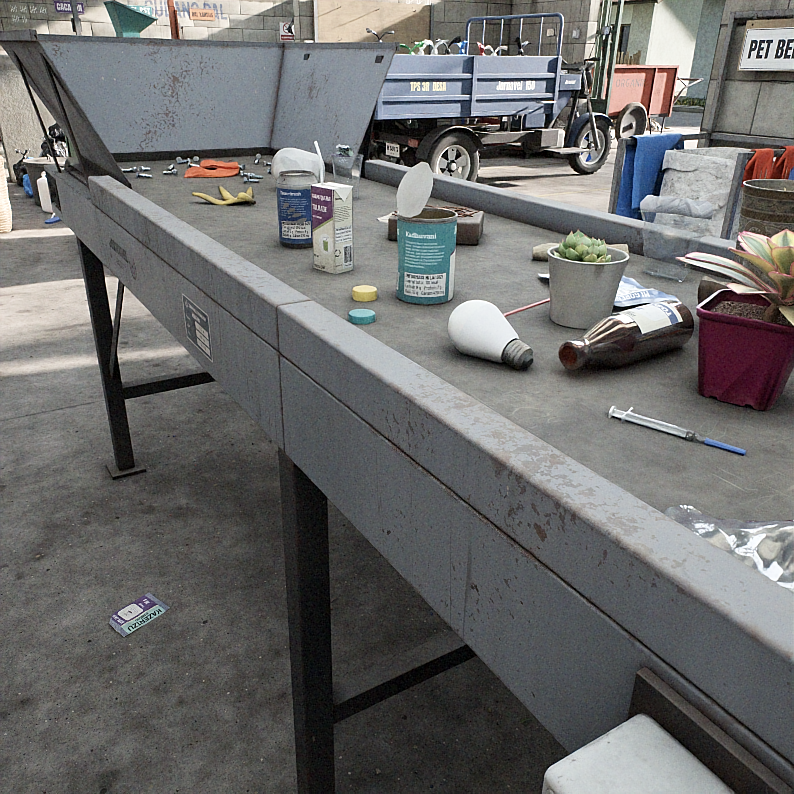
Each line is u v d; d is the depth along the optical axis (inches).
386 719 52.14
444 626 60.63
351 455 27.08
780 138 122.19
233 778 47.86
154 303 49.35
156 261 46.35
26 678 55.27
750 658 13.66
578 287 32.10
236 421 93.78
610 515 16.74
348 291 37.92
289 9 511.00
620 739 15.04
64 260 163.75
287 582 37.12
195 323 41.54
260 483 80.32
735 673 14.03
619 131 374.57
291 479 33.33
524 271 41.95
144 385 79.53
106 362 76.31
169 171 72.19
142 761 48.95
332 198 39.15
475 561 21.18
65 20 446.53
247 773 48.19
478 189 58.21
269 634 59.53
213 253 38.03
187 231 42.55
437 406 21.81
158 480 80.62
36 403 97.72
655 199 40.16
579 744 18.77
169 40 83.18
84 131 64.24
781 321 25.41
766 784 13.60
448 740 50.65
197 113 83.94
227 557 68.49
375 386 24.24
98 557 68.31
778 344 24.19
